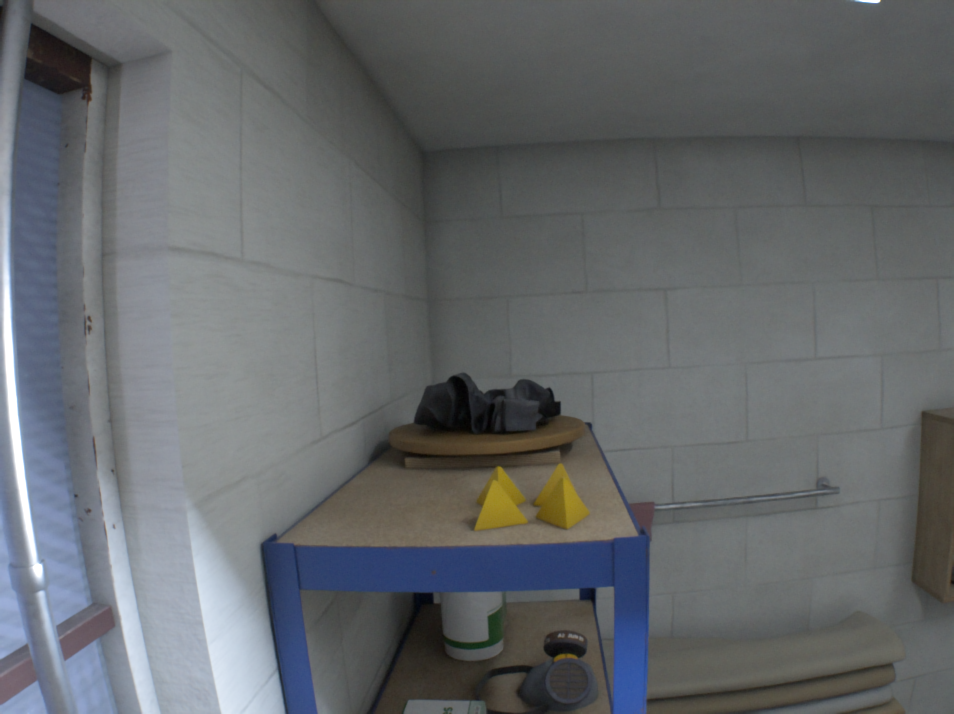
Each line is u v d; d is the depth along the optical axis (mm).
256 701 621
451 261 1923
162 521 544
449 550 665
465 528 728
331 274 1012
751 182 1836
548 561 656
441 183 1921
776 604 1850
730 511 1860
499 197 1906
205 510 575
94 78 519
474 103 1506
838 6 955
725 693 1580
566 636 1073
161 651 548
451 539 690
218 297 633
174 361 542
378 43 1130
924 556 1734
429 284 1930
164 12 515
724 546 1863
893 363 1802
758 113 1599
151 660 550
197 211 592
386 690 1075
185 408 556
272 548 680
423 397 1198
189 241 576
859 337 1812
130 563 548
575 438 1084
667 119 1669
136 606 546
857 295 1811
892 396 1804
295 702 683
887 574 1812
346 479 1026
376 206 1328
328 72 1018
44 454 482
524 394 1168
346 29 1058
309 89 924
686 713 1545
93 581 521
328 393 967
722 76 1338
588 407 1894
